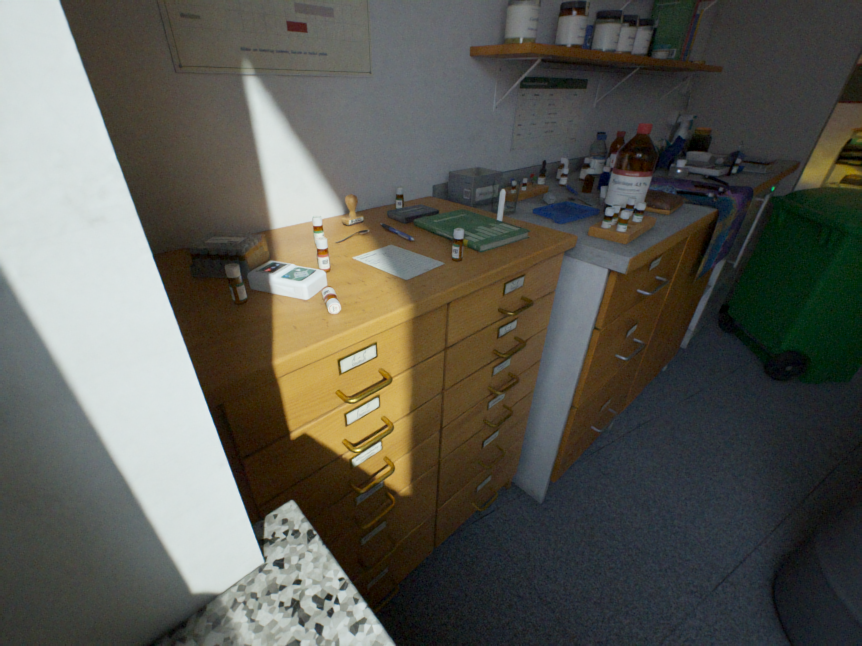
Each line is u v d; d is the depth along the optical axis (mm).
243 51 737
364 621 221
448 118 1135
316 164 924
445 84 1081
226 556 225
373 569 817
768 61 1971
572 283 960
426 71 1024
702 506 1335
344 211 1025
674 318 1517
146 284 144
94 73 621
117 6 609
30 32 103
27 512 147
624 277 927
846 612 853
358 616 223
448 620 1042
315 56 825
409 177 1125
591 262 902
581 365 1031
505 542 1222
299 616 223
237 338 519
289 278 615
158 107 690
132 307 144
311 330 538
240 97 767
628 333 1142
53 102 110
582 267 927
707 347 2157
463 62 1092
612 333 1043
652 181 1517
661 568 1162
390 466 726
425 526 993
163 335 155
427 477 894
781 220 1866
